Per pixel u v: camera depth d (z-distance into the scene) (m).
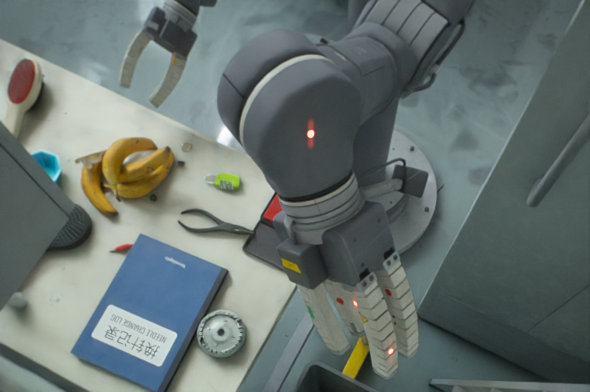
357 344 1.762
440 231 1.943
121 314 1.026
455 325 1.745
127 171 1.064
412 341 0.505
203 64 2.136
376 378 1.782
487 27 2.216
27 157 0.558
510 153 0.933
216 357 1.019
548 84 0.773
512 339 1.626
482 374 1.793
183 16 1.044
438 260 1.909
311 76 0.354
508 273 1.296
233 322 1.023
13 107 1.131
